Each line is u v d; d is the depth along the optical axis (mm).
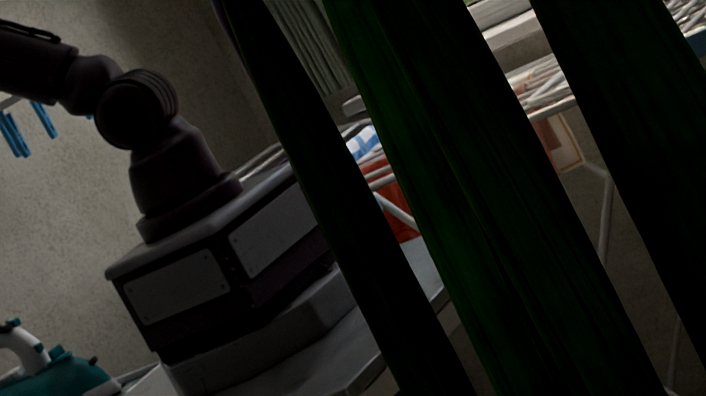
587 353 219
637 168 230
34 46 2035
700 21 2699
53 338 3045
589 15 226
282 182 2073
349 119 3562
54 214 3141
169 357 2039
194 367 2004
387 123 288
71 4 3347
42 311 3046
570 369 221
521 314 251
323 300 2017
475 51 241
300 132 246
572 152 3119
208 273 1961
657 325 3410
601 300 220
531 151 244
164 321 2017
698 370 3404
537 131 2963
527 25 3253
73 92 2031
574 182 3378
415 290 251
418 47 214
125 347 3171
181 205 2006
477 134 215
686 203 228
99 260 3191
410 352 251
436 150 288
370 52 284
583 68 229
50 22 3287
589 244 249
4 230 3037
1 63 2035
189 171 2020
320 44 3444
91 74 2021
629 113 227
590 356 219
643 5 227
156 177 2015
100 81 2020
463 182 218
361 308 252
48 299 3065
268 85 246
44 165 3160
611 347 219
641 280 3389
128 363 3164
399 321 250
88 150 3259
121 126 2015
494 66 243
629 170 231
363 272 249
